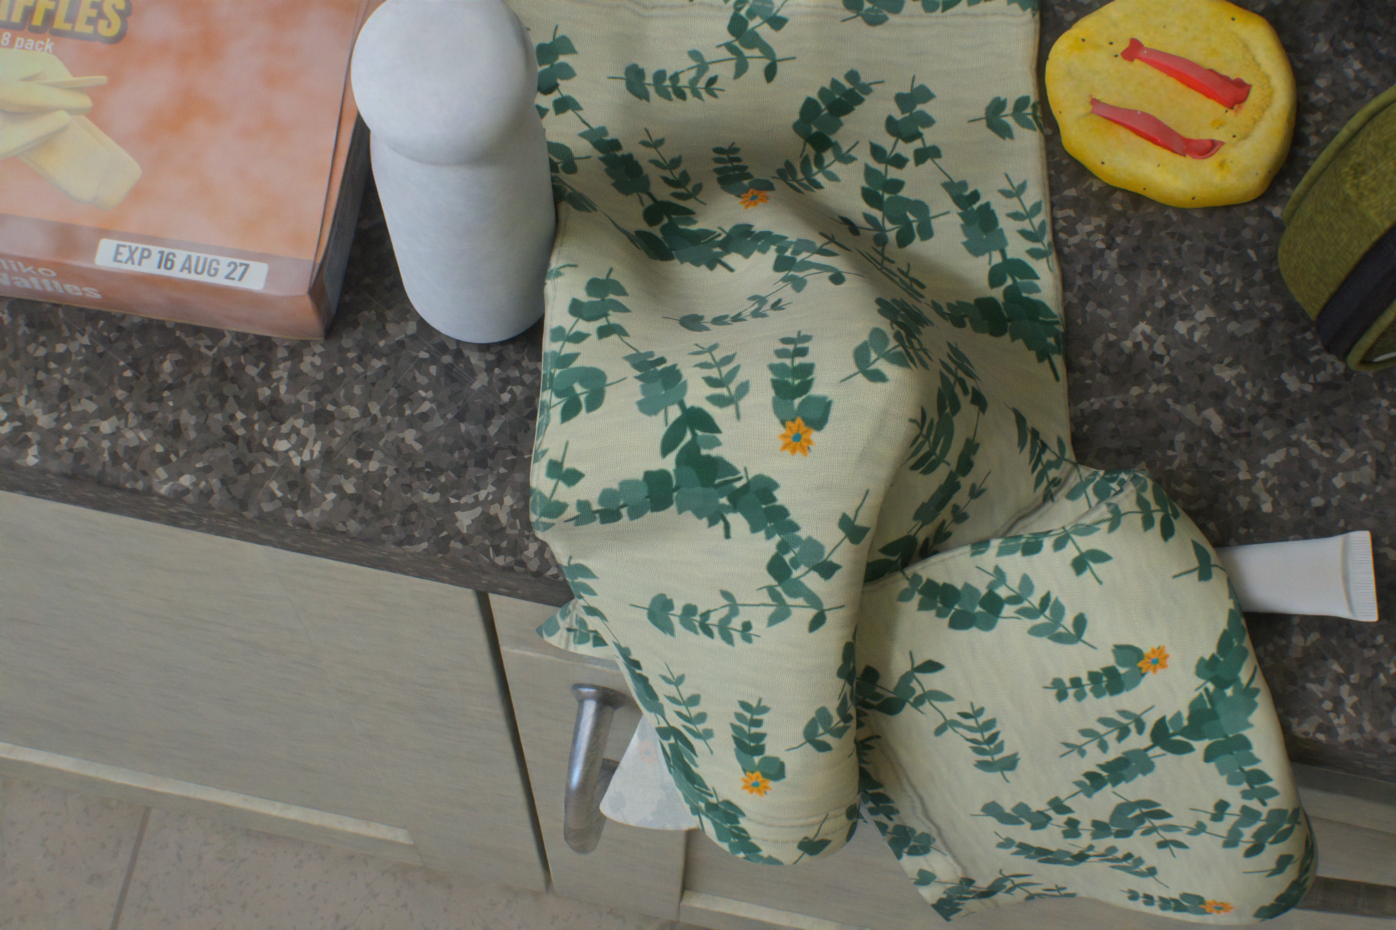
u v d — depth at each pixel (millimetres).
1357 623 701
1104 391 722
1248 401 721
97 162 701
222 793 1375
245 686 1090
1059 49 743
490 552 705
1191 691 681
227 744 1237
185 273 691
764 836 697
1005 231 732
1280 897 742
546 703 955
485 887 1582
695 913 1382
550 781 1104
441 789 1181
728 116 740
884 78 746
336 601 872
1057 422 705
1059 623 679
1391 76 754
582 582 671
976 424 670
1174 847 727
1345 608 689
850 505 637
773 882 1280
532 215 649
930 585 680
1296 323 729
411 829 1314
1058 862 752
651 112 737
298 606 891
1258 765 689
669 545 649
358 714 1053
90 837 1588
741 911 1358
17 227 695
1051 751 703
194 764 1315
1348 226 654
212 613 968
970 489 681
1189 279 733
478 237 641
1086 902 1149
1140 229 738
